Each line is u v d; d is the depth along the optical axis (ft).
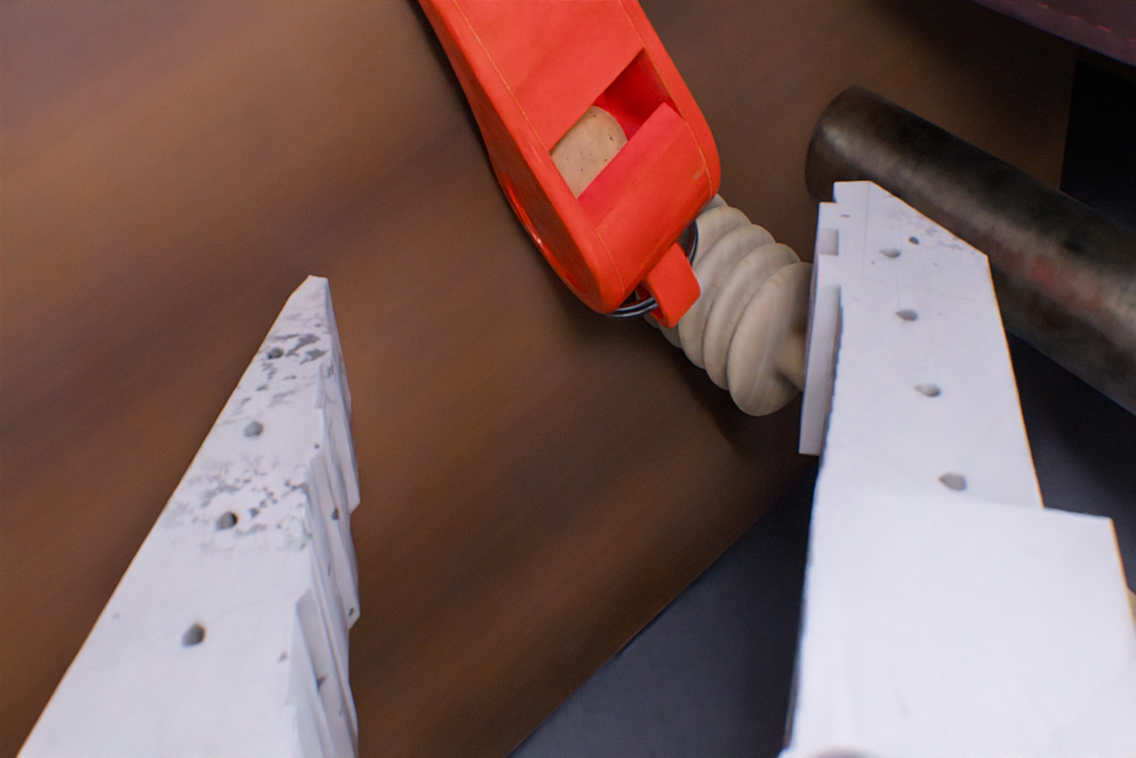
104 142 0.336
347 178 0.395
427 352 0.456
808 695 0.169
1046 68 0.666
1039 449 0.833
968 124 0.639
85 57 0.322
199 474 0.275
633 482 0.588
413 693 0.550
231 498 0.267
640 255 0.392
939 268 0.318
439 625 0.539
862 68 0.554
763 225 0.560
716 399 0.603
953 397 0.269
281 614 0.235
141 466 0.395
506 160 0.394
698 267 0.477
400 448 0.470
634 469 0.584
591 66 0.365
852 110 0.538
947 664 0.171
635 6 0.368
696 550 0.660
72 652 0.411
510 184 0.424
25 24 0.308
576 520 0.571
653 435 0.581
